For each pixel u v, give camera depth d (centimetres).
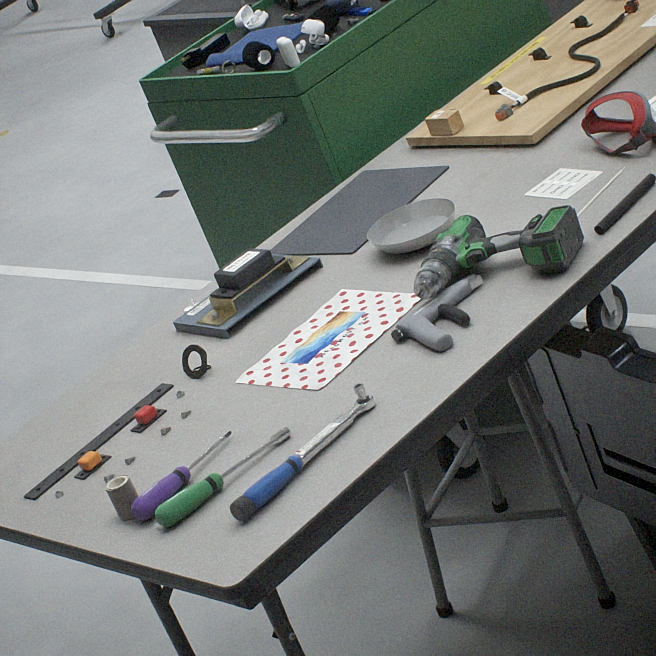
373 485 247.4
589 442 296.3
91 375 303.5
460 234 282.3
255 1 447.4
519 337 259.8
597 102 308.3
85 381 302.2
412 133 340.0
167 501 248.0
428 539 334.8
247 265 300.0
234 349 291.4
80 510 262.5
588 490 305.6
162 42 477.2
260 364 282.3
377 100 350.3
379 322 278.9
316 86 340.0
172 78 361.2
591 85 327.8
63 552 256.4
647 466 286.9
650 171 291.9
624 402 279.7
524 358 265.6
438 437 255.0
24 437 291.8
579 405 292.6
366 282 295.1
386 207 318.7
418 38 356.3
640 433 280.5
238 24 376.2
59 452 282.1
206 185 373.2
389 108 352.4
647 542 314.6
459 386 253.0
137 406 285.2
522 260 280.7
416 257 296.4
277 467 246.1
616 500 298.9
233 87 349.4
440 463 376.8
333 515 238.6
